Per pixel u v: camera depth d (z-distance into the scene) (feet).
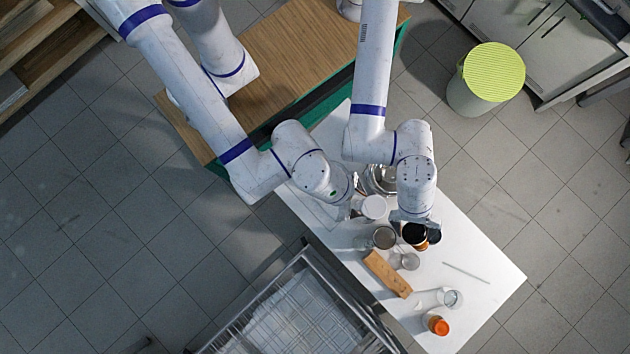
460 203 8.093
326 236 5.186
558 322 7.808
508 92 7.158
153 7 3.149
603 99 8.406
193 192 8.071
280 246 7.948
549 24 6.556
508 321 7.802
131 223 7.979
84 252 7.897
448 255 5.169
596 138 8.295
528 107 8.367
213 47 4.269
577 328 7.796
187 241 7.944
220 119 3.365
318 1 6.065
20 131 8.200
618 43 5.502
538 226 8.047
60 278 7.827
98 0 3.100
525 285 7.894
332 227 5.197
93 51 8.437
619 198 8.136
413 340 7.739
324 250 7.946
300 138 3.540
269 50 5.956
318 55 5.953
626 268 7.955
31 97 7.866
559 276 7.922
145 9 3.108
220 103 3.404
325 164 3.219
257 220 8.010
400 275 5.130
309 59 5.944
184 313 7.765
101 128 8.224
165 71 3.246
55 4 7.101
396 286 4.871
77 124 8.230
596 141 8.286
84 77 8.362
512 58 7.245
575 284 7.905
